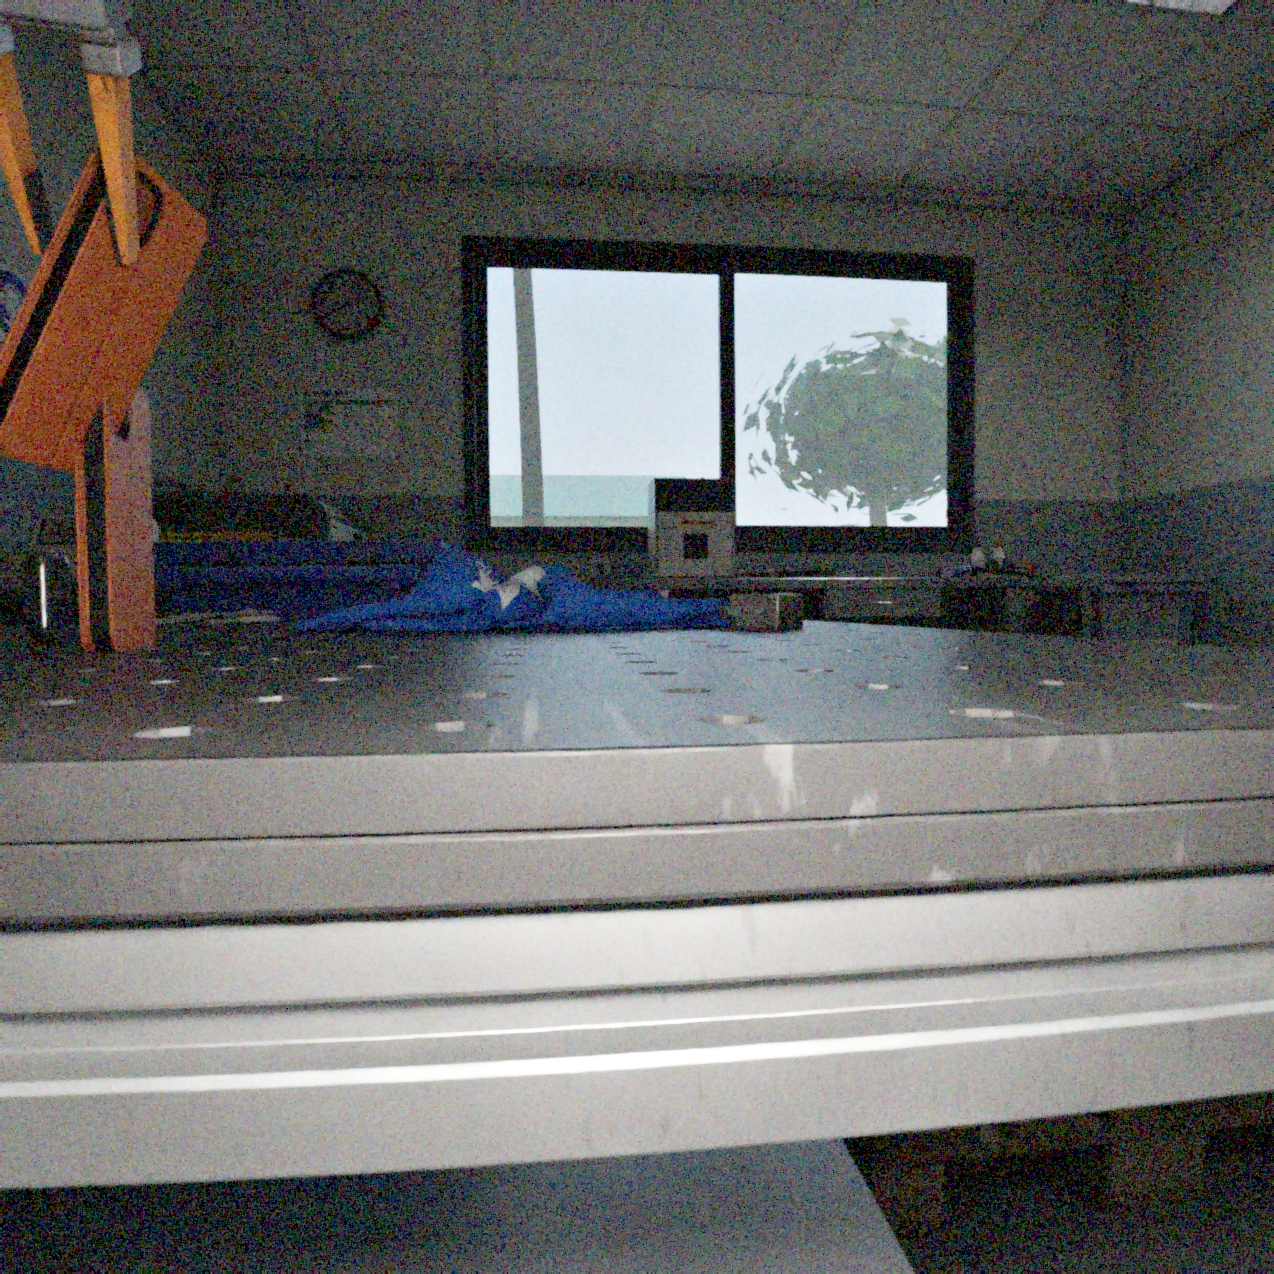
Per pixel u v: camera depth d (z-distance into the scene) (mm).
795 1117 139
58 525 1722
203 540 2375
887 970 141
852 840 127
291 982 129
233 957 128
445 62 2734
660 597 737
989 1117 143
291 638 561
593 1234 714
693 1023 147
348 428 3526
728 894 126
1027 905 142
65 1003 126
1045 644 397
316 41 2608
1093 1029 144
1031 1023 145
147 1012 138
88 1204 741
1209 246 3349
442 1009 143
